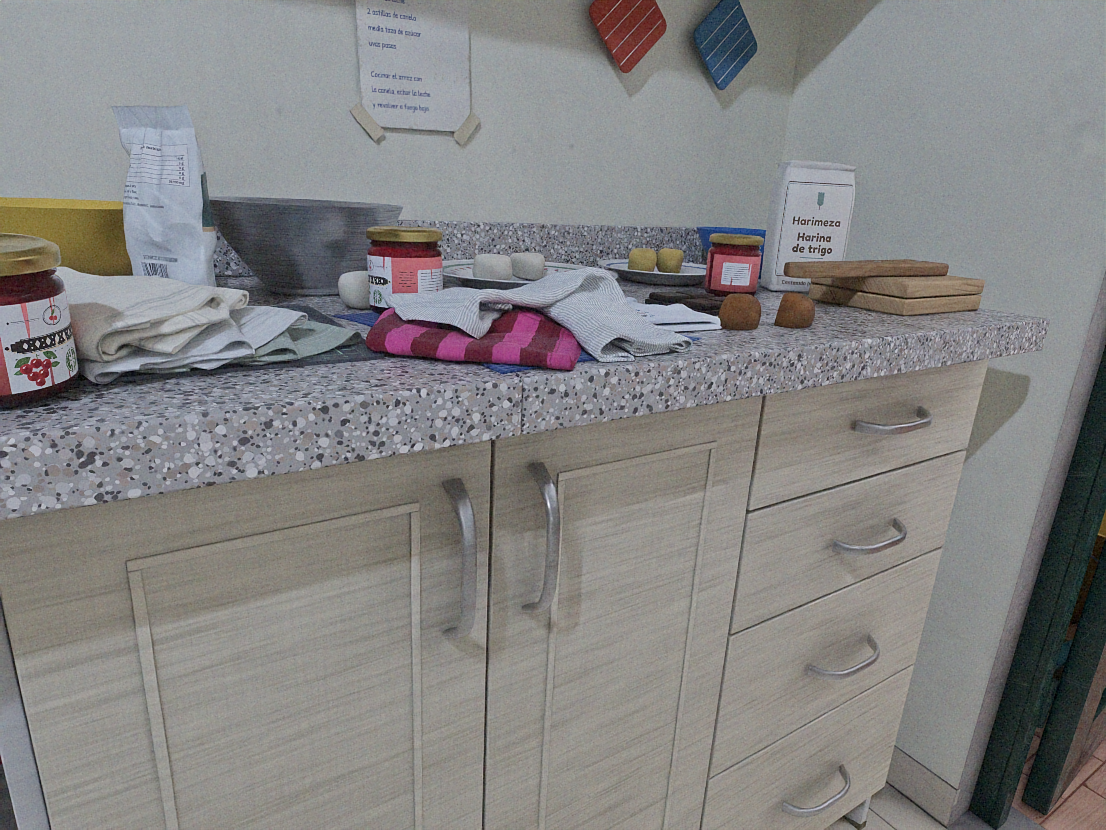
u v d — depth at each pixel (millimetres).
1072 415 974
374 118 873
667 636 702
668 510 649
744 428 676
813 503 780
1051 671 1097
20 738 416
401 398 405
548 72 992
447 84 911
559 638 617
